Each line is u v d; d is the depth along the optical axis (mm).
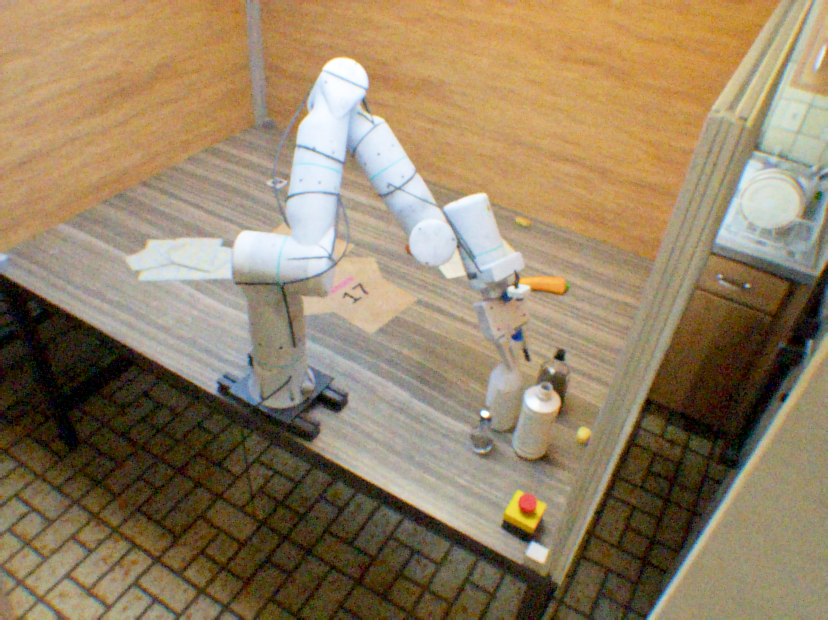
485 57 2190
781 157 2631
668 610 650
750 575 568
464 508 1471
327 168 1391
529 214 2425
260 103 2767
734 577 579
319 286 1368
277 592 2194
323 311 1944
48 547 2253
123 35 2131
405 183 1498
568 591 2264
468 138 2388
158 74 2311
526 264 2194
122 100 2225
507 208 2457
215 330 1854
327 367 1774
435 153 2495
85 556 2239
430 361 1817
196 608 2133
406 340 1875
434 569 2295
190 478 2508
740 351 2498
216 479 2513
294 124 2782
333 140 1399
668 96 1958
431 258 1433
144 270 2032
